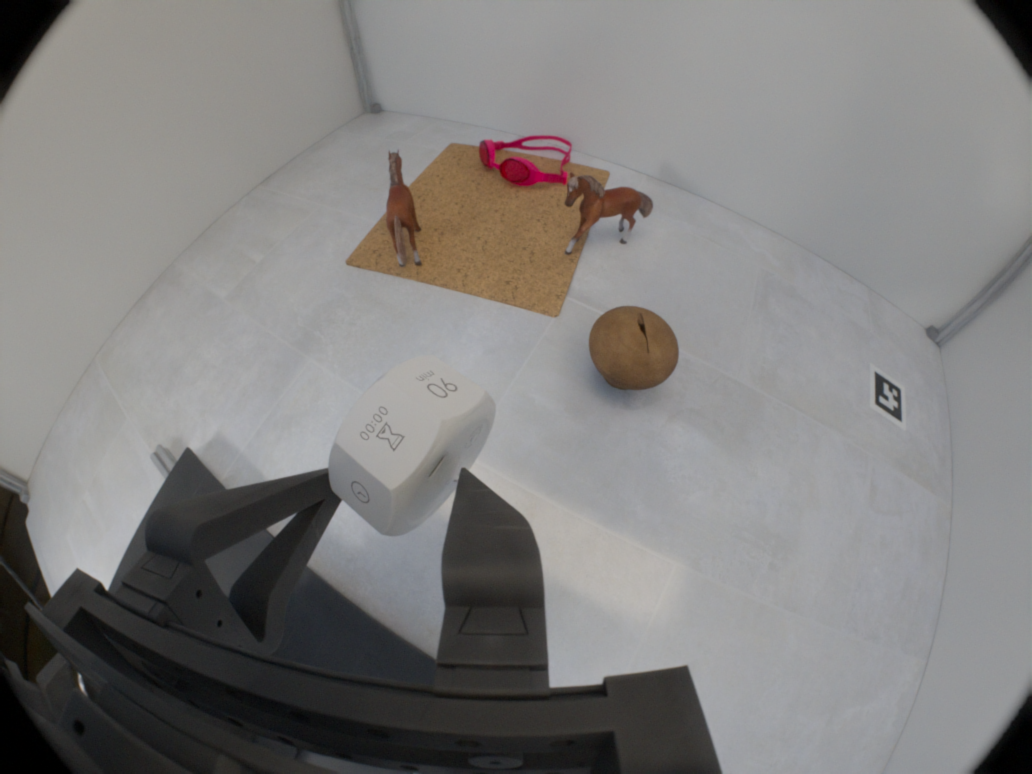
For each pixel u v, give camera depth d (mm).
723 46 345
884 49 212
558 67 485
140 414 359
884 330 446
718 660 265
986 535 227
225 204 537
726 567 305
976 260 308
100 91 211
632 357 321
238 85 423
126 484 315
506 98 575
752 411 379
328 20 479
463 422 118
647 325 331
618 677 51
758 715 235
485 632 59
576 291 449
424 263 462
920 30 149
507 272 456
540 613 63
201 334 417
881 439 362
